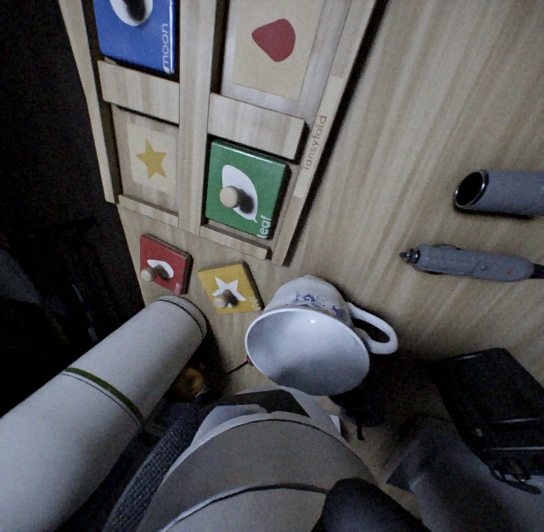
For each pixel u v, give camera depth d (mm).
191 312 243
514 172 105
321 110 117
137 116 158
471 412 151
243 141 136
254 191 150
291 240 162
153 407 186
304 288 142
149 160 173
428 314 174
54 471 119
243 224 165
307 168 133
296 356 169
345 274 179
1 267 1013
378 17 105
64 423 131
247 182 148
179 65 130
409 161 129
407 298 173
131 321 212
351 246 165
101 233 1318
